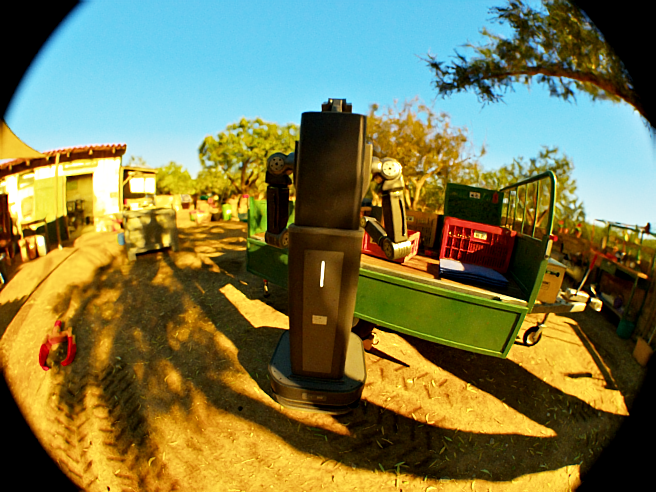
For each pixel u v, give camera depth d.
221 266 2.483
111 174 3.749
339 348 0.655
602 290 1.076
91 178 5.161
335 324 0.627
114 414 0.327
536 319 1.295
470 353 1.082
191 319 1.307
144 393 0.555
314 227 0.569
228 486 0.289
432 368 1.009
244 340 1.209
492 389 0.720
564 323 1.055
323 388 0.669
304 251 0.573
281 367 0.762
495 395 0.669
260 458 0.461
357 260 0.578
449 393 0.790
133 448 0.236
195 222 6.086
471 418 0.583
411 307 0.926
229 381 0.848
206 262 2.562
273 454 0.492
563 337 0.874
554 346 0.831
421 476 0.359
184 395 0.662
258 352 1.122
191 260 2.569
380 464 0.455
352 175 0.528
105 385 0.437
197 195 11.625
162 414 0.497
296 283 0.601
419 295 0.899
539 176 0.597
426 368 1.016
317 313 0.620
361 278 1.067
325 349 0.657
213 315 1.424
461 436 0.501
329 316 0.620
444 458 0.415
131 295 1.370
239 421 0.624
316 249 0.571
